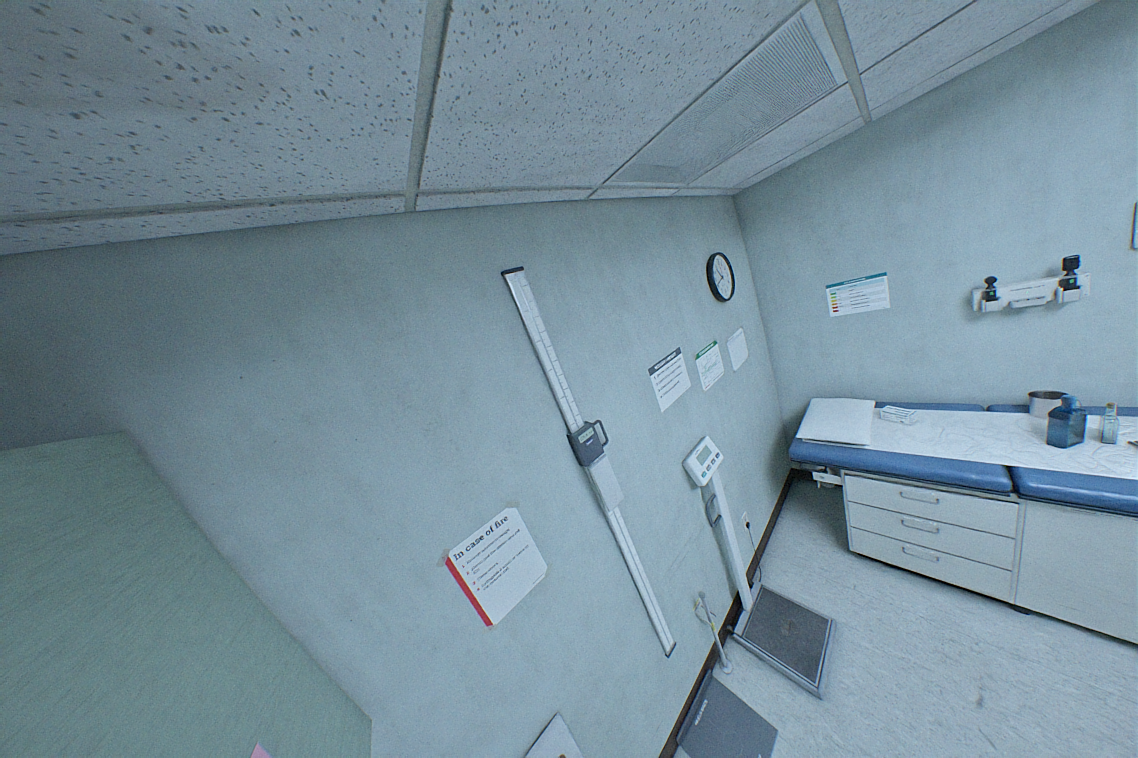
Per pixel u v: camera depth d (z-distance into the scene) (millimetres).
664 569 1160
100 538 276
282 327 492
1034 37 878
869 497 1370
